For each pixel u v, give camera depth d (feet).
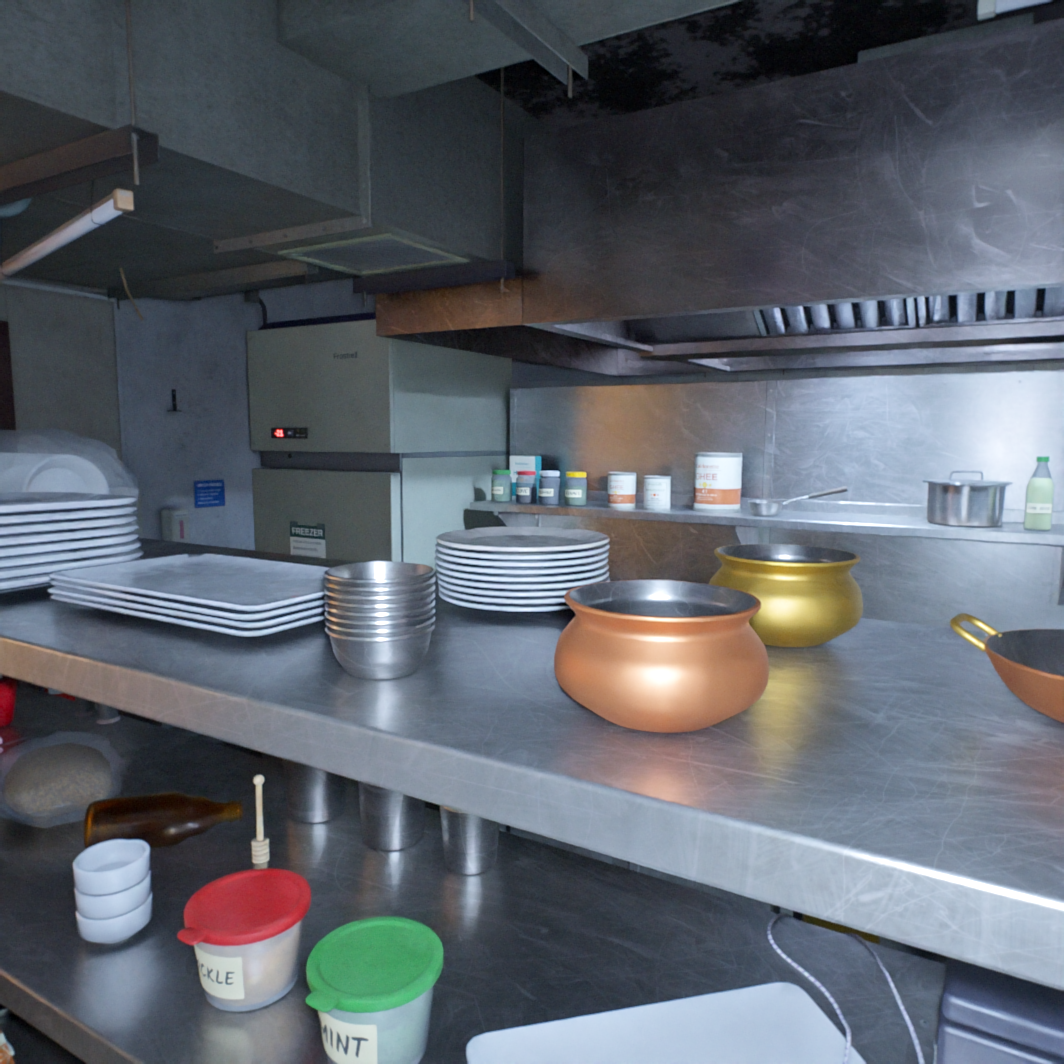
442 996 2.477
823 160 6.136
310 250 6.888
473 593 2.784
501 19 4.665
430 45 5.146
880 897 1.139
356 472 9.633
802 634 2.178
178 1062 2.207
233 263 8.911
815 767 1.446
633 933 2.797
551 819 1.416
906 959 2.663
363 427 9.498
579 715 1.710
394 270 7.691
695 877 1.285
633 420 10.392
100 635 2.370
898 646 2.294
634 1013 2.349
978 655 2.202
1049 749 1.537
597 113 9.447
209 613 2.277
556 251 7.377
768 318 8.950
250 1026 2.345
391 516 9.418
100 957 2.651
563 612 2.725
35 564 2.983
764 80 8.555
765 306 6.543
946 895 1.094
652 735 1.597
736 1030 2.306
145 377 13.877
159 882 3.099
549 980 2.553
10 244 8.084
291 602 2.318
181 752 4.374
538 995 2.484
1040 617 8.291
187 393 14.604
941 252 5.794
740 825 1.238
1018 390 8.187
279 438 10.246
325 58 5.331
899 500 8.865
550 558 2.565
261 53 5.028
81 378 12.926
